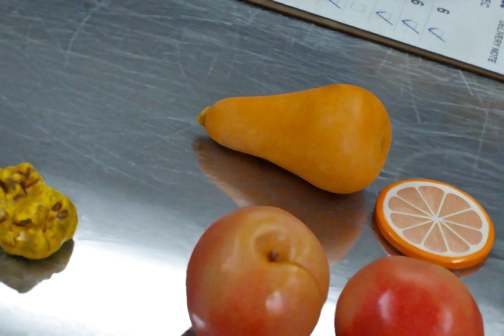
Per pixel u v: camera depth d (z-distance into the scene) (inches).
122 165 35.53
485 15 44.58
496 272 35.12
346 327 29.67
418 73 41.51
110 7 41.05
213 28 41.25
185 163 36.08
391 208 35.82
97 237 33.27
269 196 35.71
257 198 35.55
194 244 33.74
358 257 34.54
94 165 35.31
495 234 36.30
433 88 41.04
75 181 34.69
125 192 34.74
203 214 34.66
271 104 35.85
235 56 40.33
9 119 36.08
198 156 36.41
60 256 32.52
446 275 30.00
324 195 36.17
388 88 40.59
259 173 36.36
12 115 36.23
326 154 34.73
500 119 40.47
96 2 41.11
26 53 38.46
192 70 39.37
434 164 38.15
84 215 33.78
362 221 35.65
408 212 35.83
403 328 29.01
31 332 30.50
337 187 35.30
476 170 38.31
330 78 40.40
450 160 38.43
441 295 29.40
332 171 34.90
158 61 39.39
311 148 34.90
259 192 35.75
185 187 35.34
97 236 33.29
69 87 37.64
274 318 29.29
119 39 39.86
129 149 36.08
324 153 34.75
